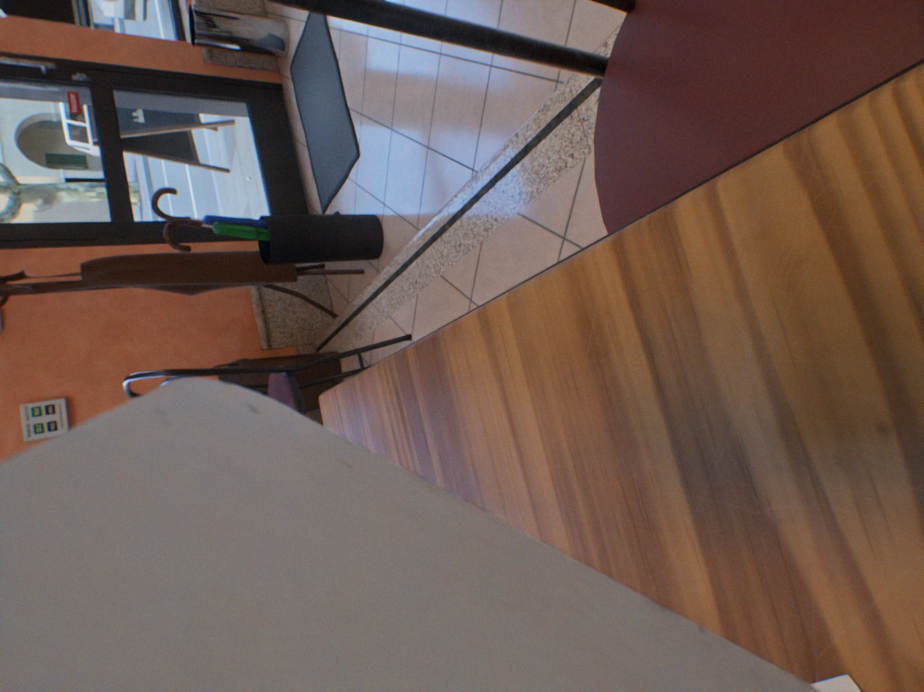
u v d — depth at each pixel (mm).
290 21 3017
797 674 161
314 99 2850
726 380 168
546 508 251
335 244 2270
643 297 190
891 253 129
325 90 2708
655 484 196
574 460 231
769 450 160
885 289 131
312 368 2551
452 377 306
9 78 2594
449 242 1678
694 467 182
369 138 2374
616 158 539
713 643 51
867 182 131
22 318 2351
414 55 1976
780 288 151
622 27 518
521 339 250
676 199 176
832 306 141
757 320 158
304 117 3011
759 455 162
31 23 2693
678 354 181
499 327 263
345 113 2541
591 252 208
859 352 137
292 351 2872
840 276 138
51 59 2692
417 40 1946
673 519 192
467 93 1738
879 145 128
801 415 151
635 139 517
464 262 1623
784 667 164
